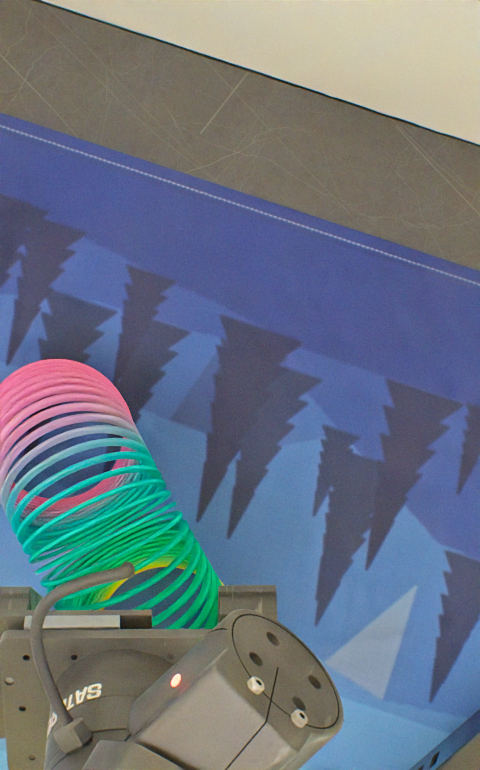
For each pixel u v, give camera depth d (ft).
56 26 3.483
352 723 3.400
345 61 3.203
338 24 2.998
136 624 2.829
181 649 2.787
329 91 3.445
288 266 3.451
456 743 3.254
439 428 3.432
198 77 3.476
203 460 3.430
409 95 3.285
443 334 3.443
